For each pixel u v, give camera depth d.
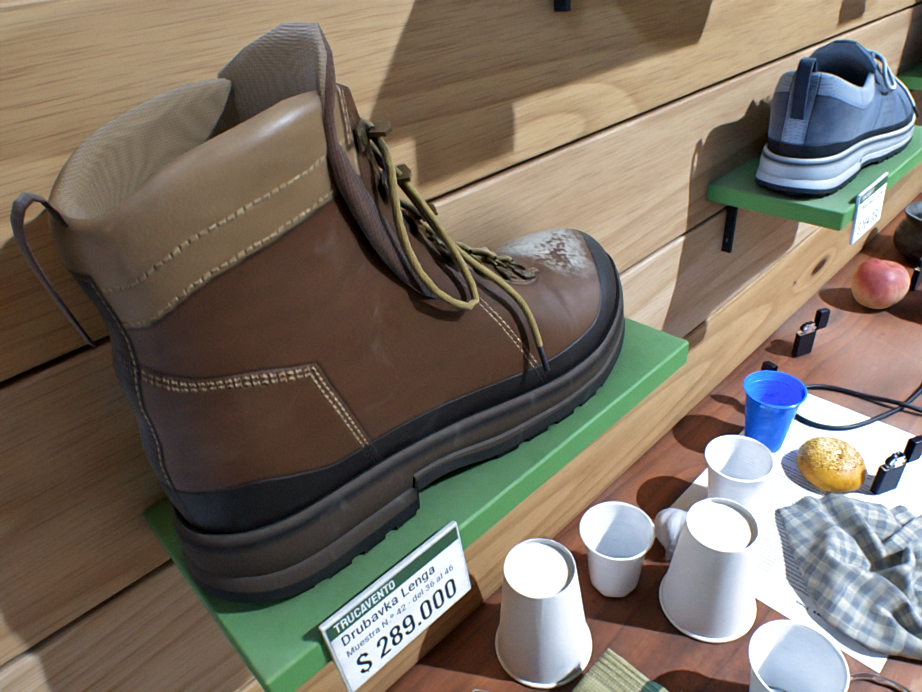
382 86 0.335
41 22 0.225
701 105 0.571
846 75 0.631
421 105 0.357
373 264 0.245
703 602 0.552
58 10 0.227
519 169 0.435
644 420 0.735
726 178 0.640
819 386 0.843
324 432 0.249
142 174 0.231
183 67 0.264
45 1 0.224
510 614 0.525
